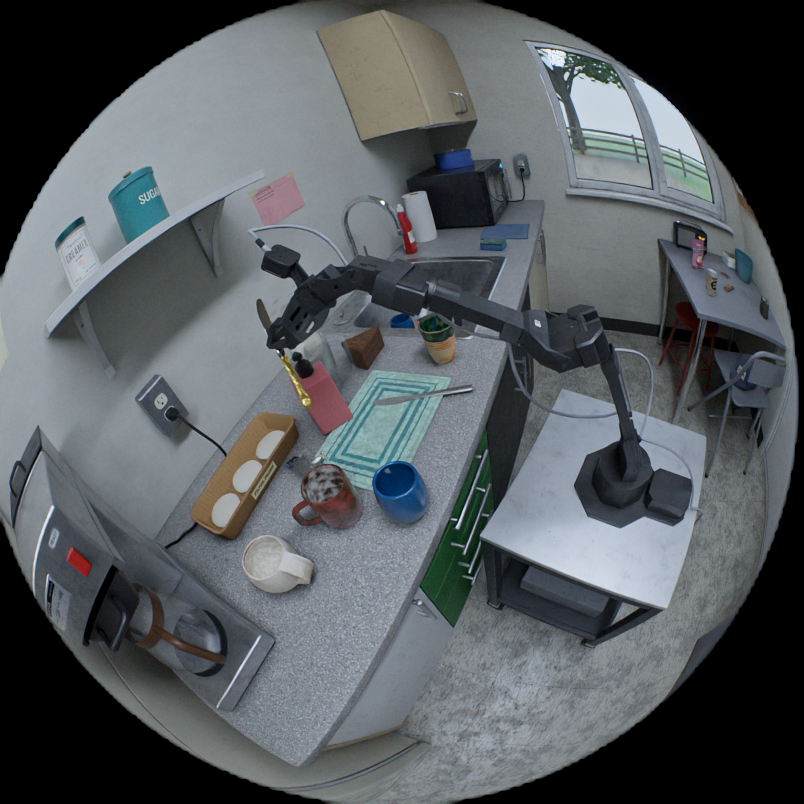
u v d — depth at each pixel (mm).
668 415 1481
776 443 759
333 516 565
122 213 425
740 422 1196
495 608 1155
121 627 214
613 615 810
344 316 1151
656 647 721
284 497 689
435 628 817
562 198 1638
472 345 874
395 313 1341
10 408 312
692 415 1408
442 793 461
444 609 855
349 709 370
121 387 607
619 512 599
